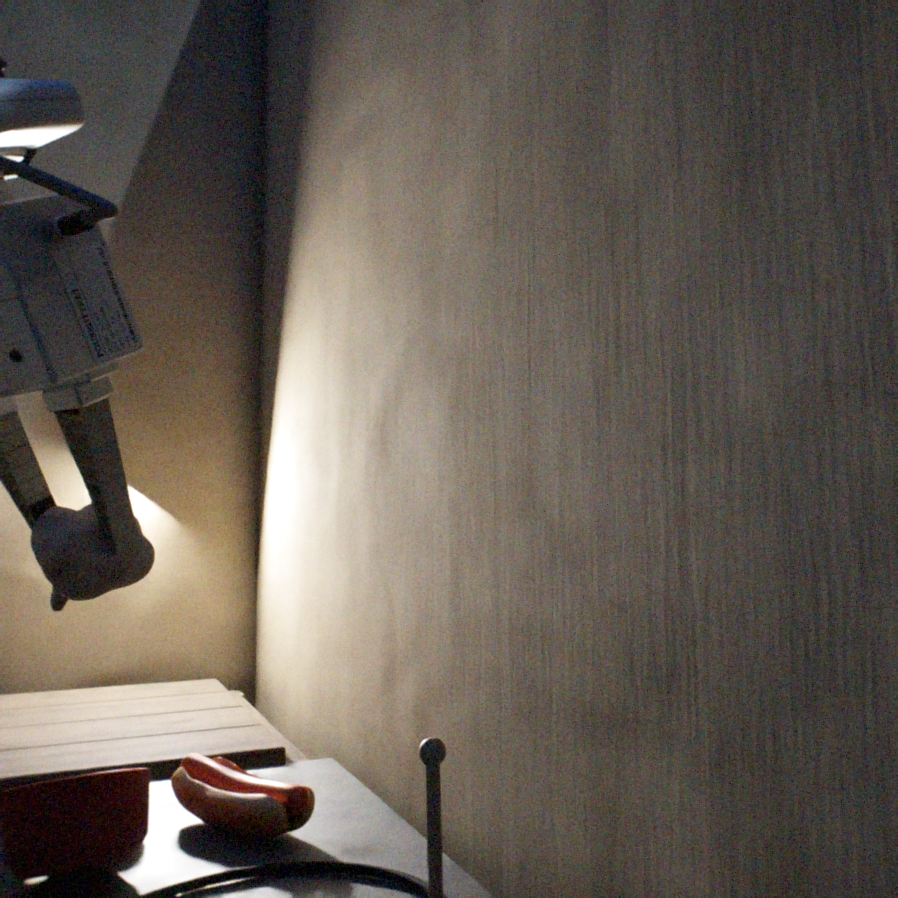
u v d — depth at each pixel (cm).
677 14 39.3
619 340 42.7
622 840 41.1
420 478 66.5
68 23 119.6
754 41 34.7
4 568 109.9
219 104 127.1
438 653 62.1
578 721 45.0
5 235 39.3
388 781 70.7
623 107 43.1
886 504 28.4
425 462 65.6
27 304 39.9
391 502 72.3
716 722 35.5
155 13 124.6
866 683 28.9
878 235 29.0
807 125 32.1
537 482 49.7
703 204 37.3
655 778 39.0
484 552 55.8
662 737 38.6
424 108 68.3
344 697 82.5
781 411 32.8
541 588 48.9
